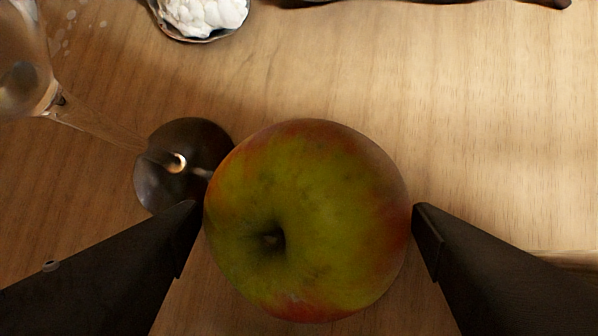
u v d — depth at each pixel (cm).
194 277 15.9
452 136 15.6
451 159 15.4
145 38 20.1
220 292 15.5
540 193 14.4
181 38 18.7
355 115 16.7
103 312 6.6
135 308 7.5
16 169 19.1
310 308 9.6
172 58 19.4
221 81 18.4
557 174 14.5
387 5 18.0
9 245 17.9
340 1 18.6
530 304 6.6
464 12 17.2
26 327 6.1
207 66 18.9
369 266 9.1
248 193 9.7
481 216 14.5
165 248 9.1
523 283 7.3
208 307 15.4
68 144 19.0
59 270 7.7
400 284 14.3
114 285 7.3
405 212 10.1
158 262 8.7
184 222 10.2
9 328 6.0
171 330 15.4
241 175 9.9
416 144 15.8
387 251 9.3
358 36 17.8
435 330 13.7
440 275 9.3
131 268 7.8
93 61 20.3
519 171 14.8
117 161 18.2
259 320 14.9
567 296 6.9
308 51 18.1
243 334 14.8
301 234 9.2
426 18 17.4
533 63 15.9
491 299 7.0
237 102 17.9
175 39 19.7
